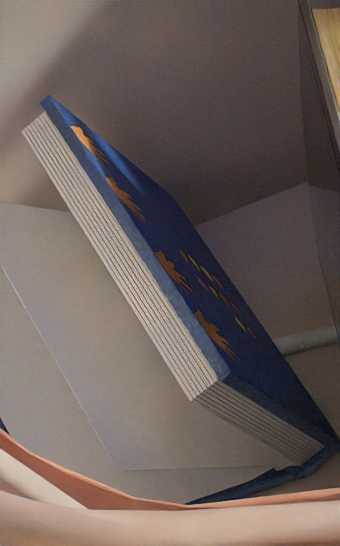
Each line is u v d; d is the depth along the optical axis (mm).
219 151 661
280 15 644
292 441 552
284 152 684
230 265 664
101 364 543
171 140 643
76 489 180
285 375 567
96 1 589
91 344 550
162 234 555
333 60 524
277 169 690
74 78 600
